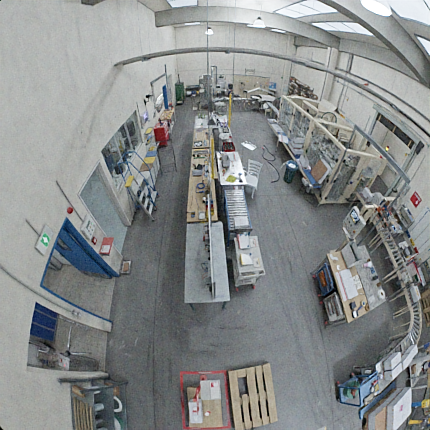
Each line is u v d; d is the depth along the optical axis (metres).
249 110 10.504
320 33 4.901
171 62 8.969
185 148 7.031
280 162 6.460
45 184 1.512
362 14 1.108
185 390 2.160
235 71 11.781
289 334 2.803
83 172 2.410
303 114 5.166
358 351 2.237
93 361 2.060
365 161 3.623
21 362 0.531
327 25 3.828
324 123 4.586
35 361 1.487
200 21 5.048
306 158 5.015
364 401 1.042
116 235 4.272
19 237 1.037
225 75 12.029
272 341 2.750
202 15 4.769
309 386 2.035
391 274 3.139
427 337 1.480
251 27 8.825
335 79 6.784
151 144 6.263
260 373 2.269
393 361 1.242
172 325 2.969
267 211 4.840
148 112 5.772
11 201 0.927
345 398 1.537
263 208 4.911
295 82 10.689
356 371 1.948
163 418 1.727
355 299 2.335
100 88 2.533
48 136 1.457
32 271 1.181
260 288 3.473
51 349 1.947
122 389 1.900
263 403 1.881
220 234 3.337
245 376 2.345
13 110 0.730
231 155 5.089
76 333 2.507
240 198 4.092
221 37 9.561
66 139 1.862
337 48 5.279
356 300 2.318
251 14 4.730
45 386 0.682
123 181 4.152
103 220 4.591
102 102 2.724
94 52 1.958
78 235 2.274
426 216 2.837
